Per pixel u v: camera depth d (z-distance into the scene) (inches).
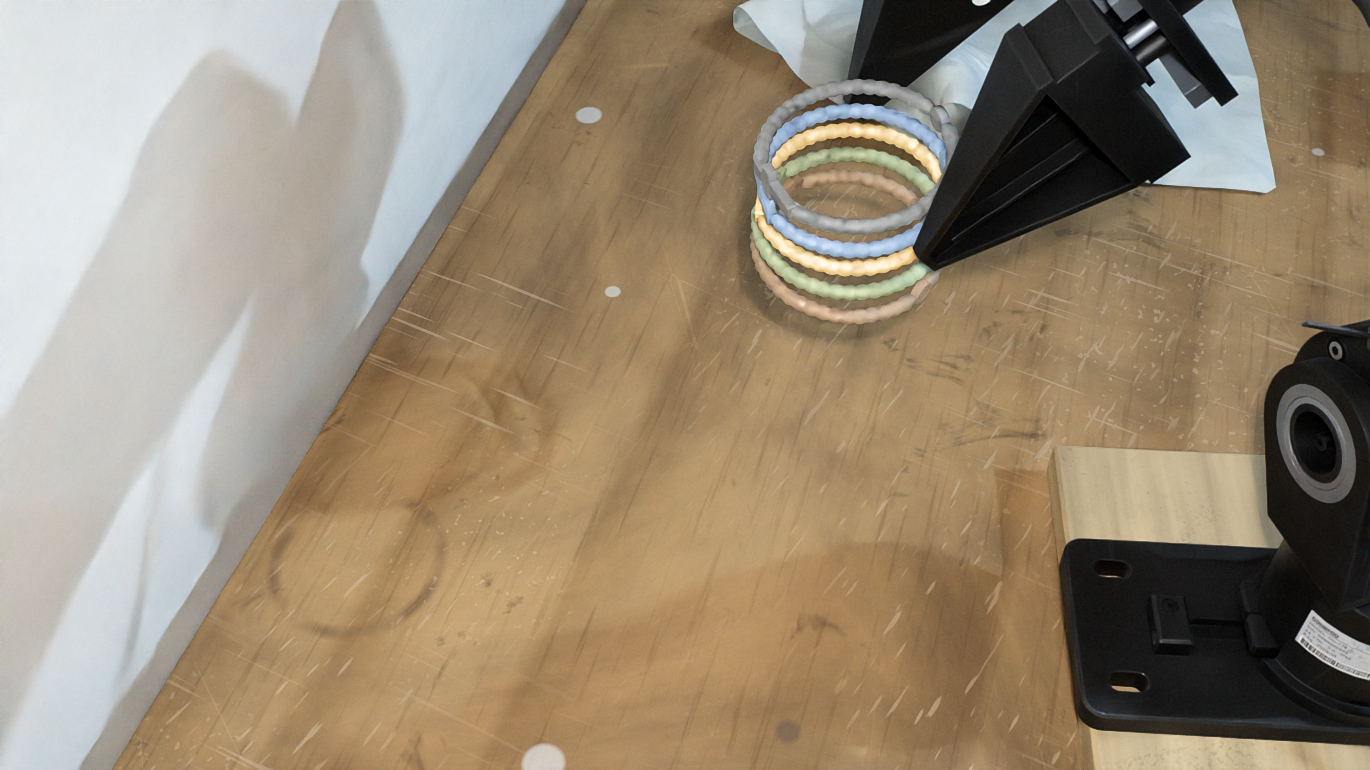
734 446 23.70
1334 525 16.91
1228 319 25.48
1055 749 20.04
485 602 21.76
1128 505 21.93
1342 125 29.03
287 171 22.72
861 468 23.37
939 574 21.99
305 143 23.08
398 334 25.48
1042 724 20.30
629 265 26.57
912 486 23.11
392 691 20.77
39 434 18.16
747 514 22.79
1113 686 19.89
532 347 25.23
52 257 17.64
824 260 19.07
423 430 24.01
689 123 29.30
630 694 20.69
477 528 22.67
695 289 26.14
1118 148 16.63
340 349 25.98
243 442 23.29
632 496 23.05
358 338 26.61
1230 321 25.45
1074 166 17.86
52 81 16.92
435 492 23.15
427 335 25.46
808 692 20.68
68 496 19.04
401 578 22.06
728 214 27.47
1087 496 22.06
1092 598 20.38
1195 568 20.69
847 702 20.57
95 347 18.89
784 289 19.87
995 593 21.75
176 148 19.66
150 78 18.75
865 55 19.64
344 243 25.20
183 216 20.19
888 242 18.66
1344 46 30.79
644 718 20.44
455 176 29.34
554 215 27.51
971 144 17.03
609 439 23.83
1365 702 18.82
